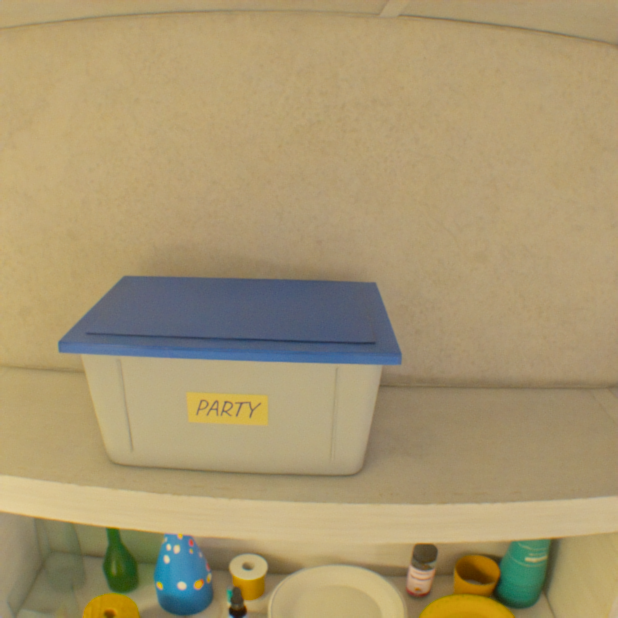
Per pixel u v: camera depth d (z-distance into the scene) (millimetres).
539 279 873
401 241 859
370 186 834
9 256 876
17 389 860
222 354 613
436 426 812
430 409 859
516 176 823
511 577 952
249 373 636
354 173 829
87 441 739
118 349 611
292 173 830
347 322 689
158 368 634
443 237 856
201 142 817
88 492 650
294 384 641
